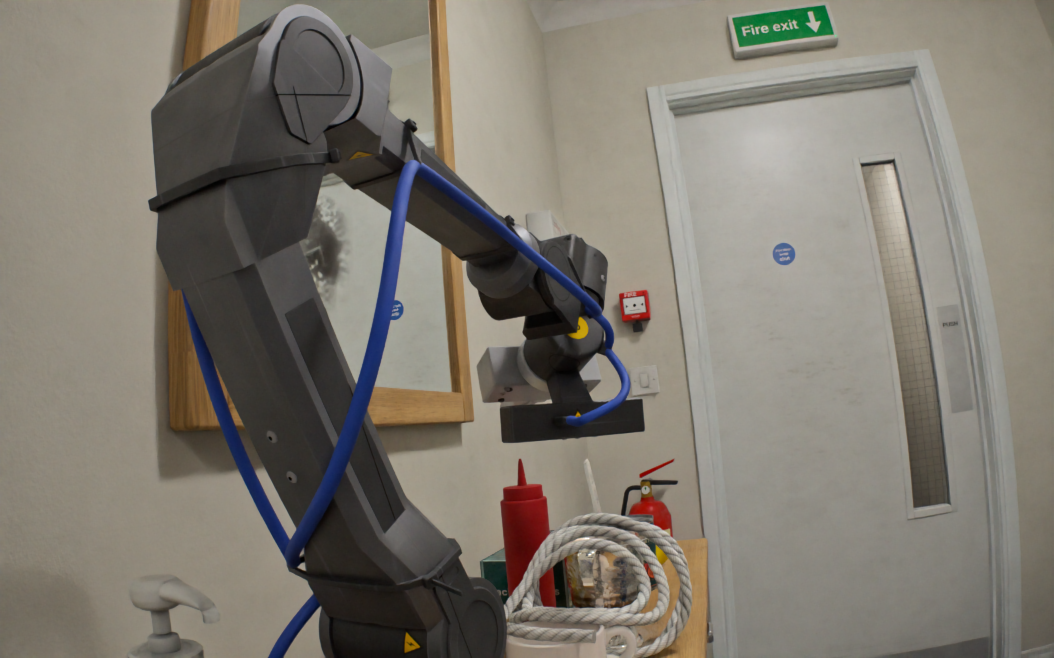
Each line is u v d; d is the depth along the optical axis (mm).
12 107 340
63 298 374
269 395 267
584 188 2193
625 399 524
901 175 1986
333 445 274
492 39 1587
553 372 571
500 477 1199
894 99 2027
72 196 388
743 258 2096
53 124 374
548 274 459
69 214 385
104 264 413
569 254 564
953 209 1864
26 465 328
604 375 2086
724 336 2077
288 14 265
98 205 411
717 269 2113
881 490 1873
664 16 2209
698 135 2193
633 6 2232
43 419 346
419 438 889
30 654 296
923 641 1754
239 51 256
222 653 457
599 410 507
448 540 317
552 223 1655
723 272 2107
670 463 1991
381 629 307
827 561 1884
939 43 1935
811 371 1988
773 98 2125
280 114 254
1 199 331
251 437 284
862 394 1933
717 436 2008
